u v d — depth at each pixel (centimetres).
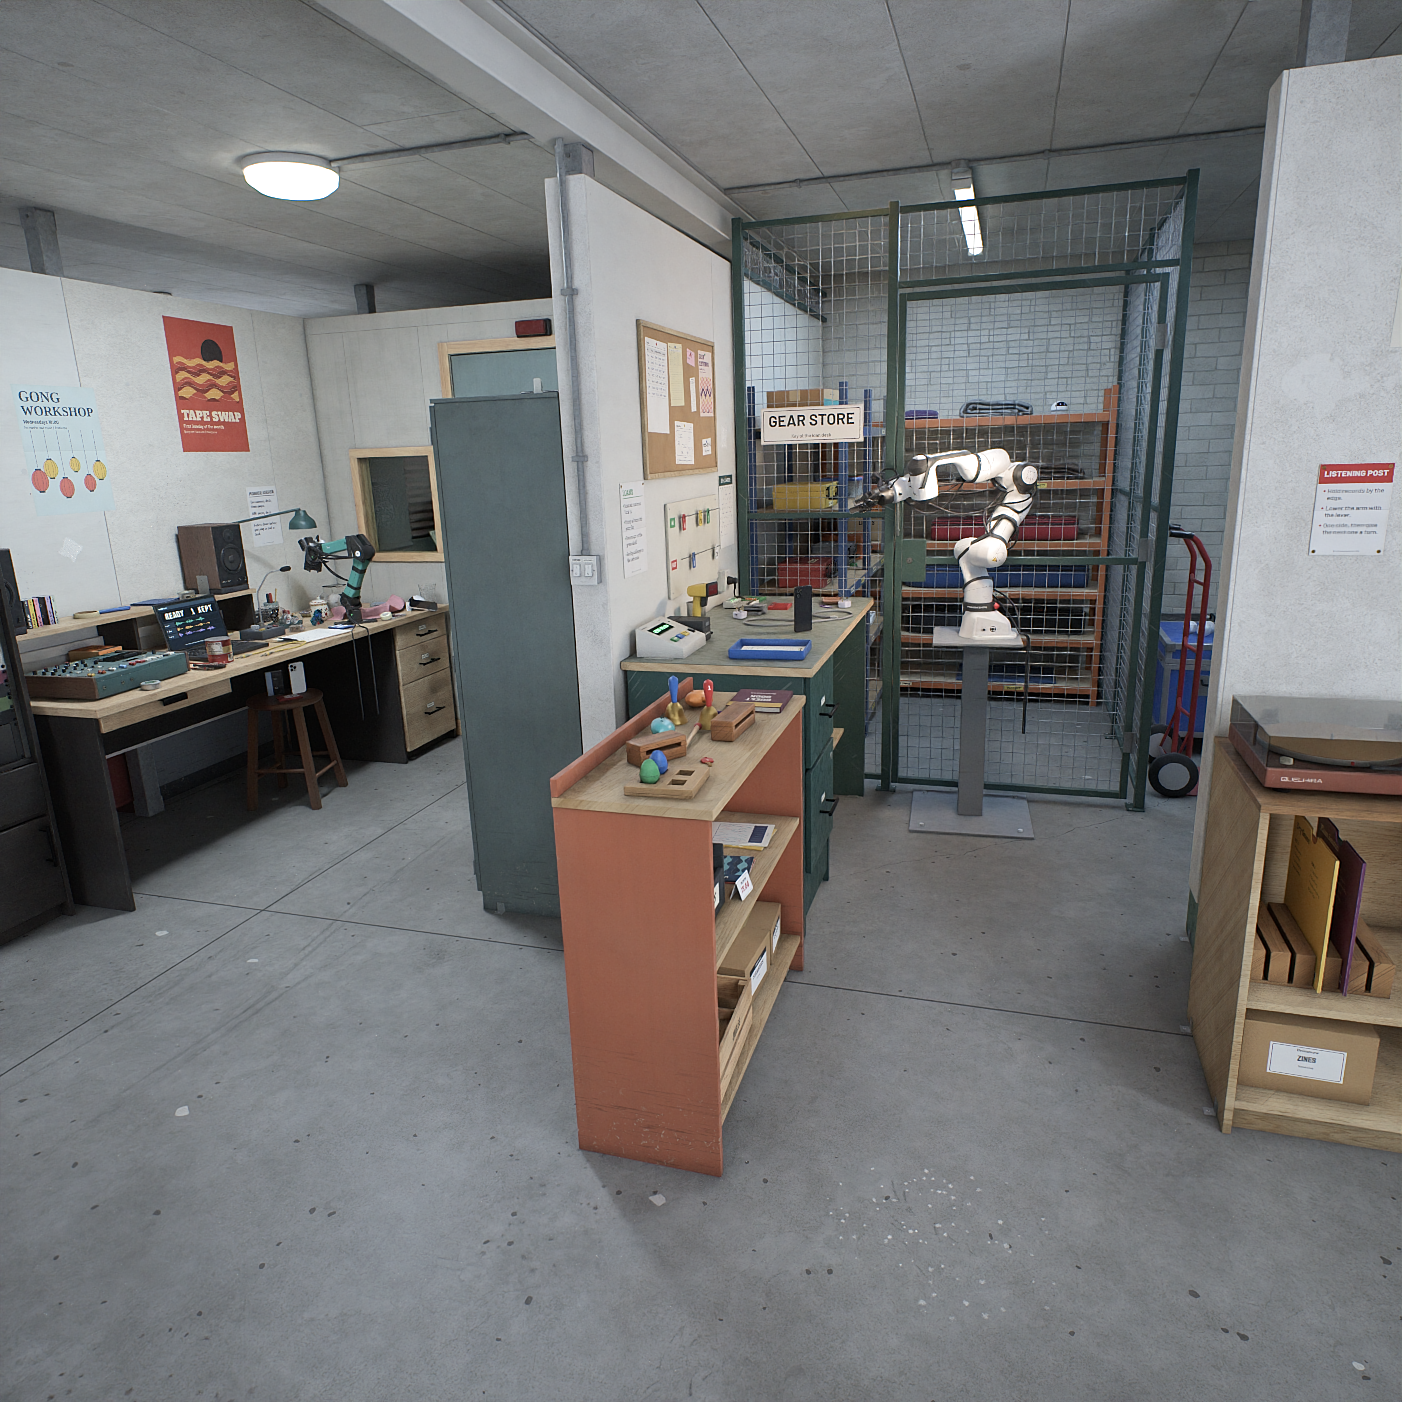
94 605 404.5
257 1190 211.1
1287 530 226.9
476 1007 278.1
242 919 336.5
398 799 449.2
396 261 502.5
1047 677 582.3
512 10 222.5
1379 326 211.8
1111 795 409.4
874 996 276.8
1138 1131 219.9
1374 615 225.9
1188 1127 220.6
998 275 373.2
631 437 306.4
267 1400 163.8
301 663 447.3
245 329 476.8
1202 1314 173.8
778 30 237.6
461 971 297.8
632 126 300.8
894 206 377.3
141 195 363.7
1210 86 286.7
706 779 205.1
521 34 231.9
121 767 434.9
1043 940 304.4
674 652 305.3
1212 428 548.3
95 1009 283.7
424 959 305.6
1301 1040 214.0
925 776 456.0
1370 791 196.0
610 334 287.1
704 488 381.7
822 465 573.9
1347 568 225.2
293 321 508.1
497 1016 273.3
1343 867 213.9
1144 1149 214.3
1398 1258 184.1
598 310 278.1
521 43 237.0
